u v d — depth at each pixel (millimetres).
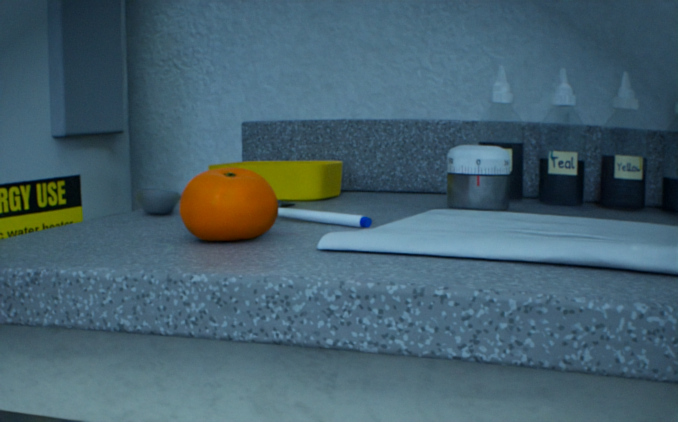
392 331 421
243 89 1056
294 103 1038
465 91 955
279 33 1013
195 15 1044
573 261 463
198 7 1039
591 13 867
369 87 996
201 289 454
